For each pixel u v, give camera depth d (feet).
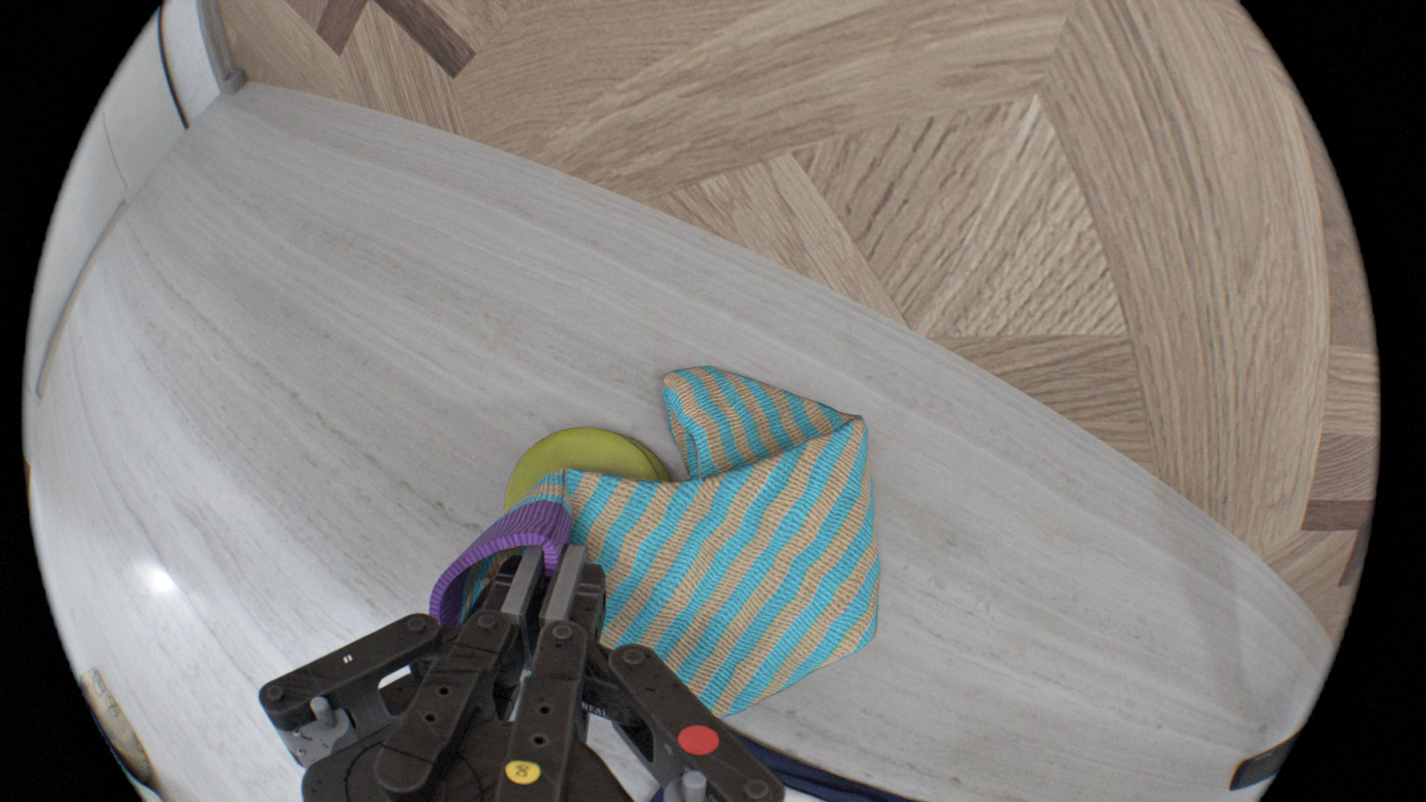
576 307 0.959
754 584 0.742
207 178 1.112
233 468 0.834
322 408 0.882
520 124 1.004
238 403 0.879
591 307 0.960
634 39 0.738
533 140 1.027
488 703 0.465
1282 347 0.509
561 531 0.644
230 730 0.659
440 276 0.979
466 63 0.915
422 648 0.488
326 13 0.905
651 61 0.762
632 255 0.999
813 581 0.732
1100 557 0.824
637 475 0.790
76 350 0.917
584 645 0.512
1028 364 0.873
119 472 0.808
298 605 0.760
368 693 0.448
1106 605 0.794
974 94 0.574
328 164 1.095
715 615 0.746
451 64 0.932
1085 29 0.420
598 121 0.914
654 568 0.737
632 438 0.881
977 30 0.503
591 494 0.727
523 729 0.404
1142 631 0.774
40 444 0.790
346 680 0.429
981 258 0.767
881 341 0.953
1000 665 0.764
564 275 0.982
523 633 0.553
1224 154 0.406
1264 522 0.744
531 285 0.973
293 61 1.109
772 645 0.730
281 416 0.874
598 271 0.986
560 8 0.735
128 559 0.742
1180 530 0.839
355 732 0.427
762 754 0.697
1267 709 0.665
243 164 1.119
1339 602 0.599
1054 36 0.452
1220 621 0.768
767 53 0.670
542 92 0.908
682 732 0.435
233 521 0.800
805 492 0.750
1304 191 0.322
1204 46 0.318
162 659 0.681
